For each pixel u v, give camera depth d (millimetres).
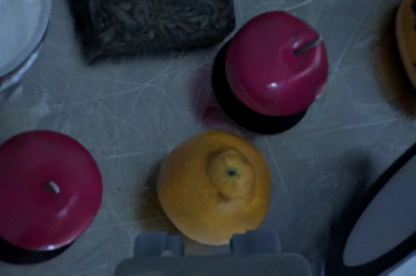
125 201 596
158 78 624
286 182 638
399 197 591
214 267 149
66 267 574
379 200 620
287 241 627
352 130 665
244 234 220
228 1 628
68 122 596
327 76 616
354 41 683
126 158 603
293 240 629
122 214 594
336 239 620
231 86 610
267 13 607
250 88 593
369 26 690
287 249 626
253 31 596
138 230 595
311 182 644
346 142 661
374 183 647
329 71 670
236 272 148
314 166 648
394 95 683
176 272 148
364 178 659
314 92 604
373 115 673
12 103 587
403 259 508
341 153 657
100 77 611
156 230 599
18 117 586
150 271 149
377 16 695
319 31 675
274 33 593
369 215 613
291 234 630
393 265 512
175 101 624
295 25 599
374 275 522
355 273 542
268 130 638
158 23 608
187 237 605
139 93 617
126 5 603
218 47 645
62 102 598
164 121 618
